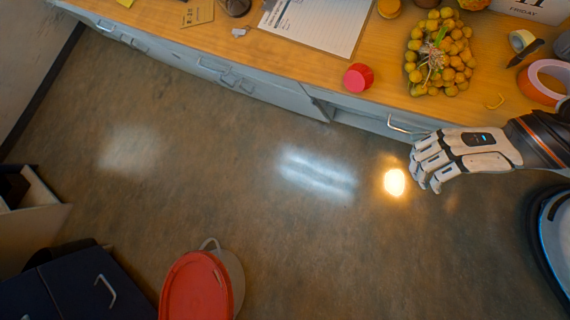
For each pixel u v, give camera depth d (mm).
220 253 1147
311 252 1168
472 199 1074
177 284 1092
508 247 990
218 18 938
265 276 1179
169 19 1015
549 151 329
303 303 1092
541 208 936
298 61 764
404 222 1111
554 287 867
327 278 1104
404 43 683
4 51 2022
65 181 1812
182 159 1626
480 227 1031
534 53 541
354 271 1087
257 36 851
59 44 2408
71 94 2232
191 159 1608
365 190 1226
